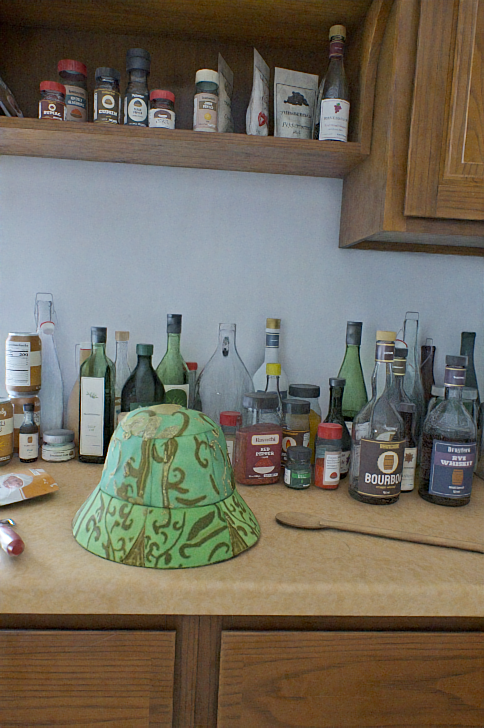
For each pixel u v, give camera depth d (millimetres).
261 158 1063
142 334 1204
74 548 687
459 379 903
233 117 1157
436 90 869
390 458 881
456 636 653
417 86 866
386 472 883
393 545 744
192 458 690
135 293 1192
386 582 641
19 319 1181
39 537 713
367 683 646
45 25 1101
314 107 1103
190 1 985
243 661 631
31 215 1158
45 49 1115
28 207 1156
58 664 615
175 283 1196
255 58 1000
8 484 847
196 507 685
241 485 958
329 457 946
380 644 645
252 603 622
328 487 952
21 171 1146
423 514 864
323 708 646
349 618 657
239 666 633
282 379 1162
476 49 867
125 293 1191
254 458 947
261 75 1020
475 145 885
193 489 685
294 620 653
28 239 1163
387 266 1226
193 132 971
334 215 1204
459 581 653
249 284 1208
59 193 1157
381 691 648
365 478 892
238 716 639
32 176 1149
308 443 1025
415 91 867
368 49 971
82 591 605
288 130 1077
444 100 872
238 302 1211
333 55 1031
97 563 651
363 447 890
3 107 996
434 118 874
